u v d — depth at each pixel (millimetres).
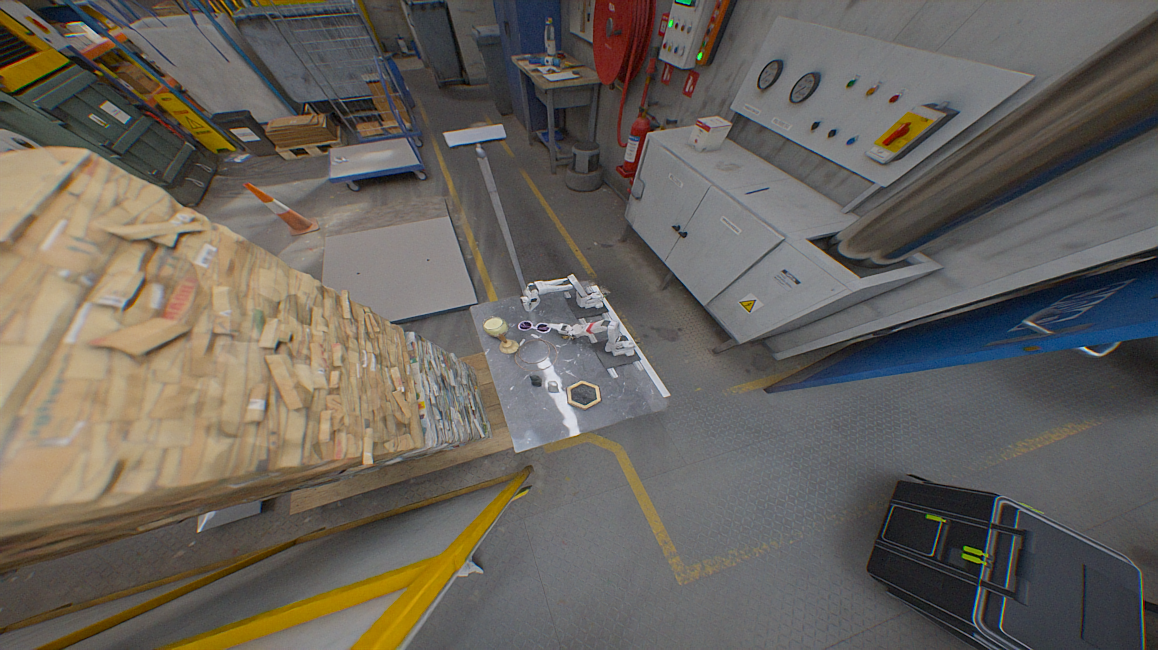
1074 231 697
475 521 623
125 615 714
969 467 1396
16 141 1962
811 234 1021
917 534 1125
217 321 363
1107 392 1594
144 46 2549
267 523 1315
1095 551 943
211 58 2723
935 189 698
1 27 2004
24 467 197
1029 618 854
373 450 540
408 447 651
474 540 537
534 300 888
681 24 1365
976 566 959
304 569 720
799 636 1085
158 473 256
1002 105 719
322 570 663
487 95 4305
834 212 1091
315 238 2468
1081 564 917
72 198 290
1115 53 468
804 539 1249
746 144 1376
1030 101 562
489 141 515
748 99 1239
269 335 422
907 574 1075
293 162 3235
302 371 453
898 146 838
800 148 1171
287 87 2996
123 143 2330
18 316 225
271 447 359
